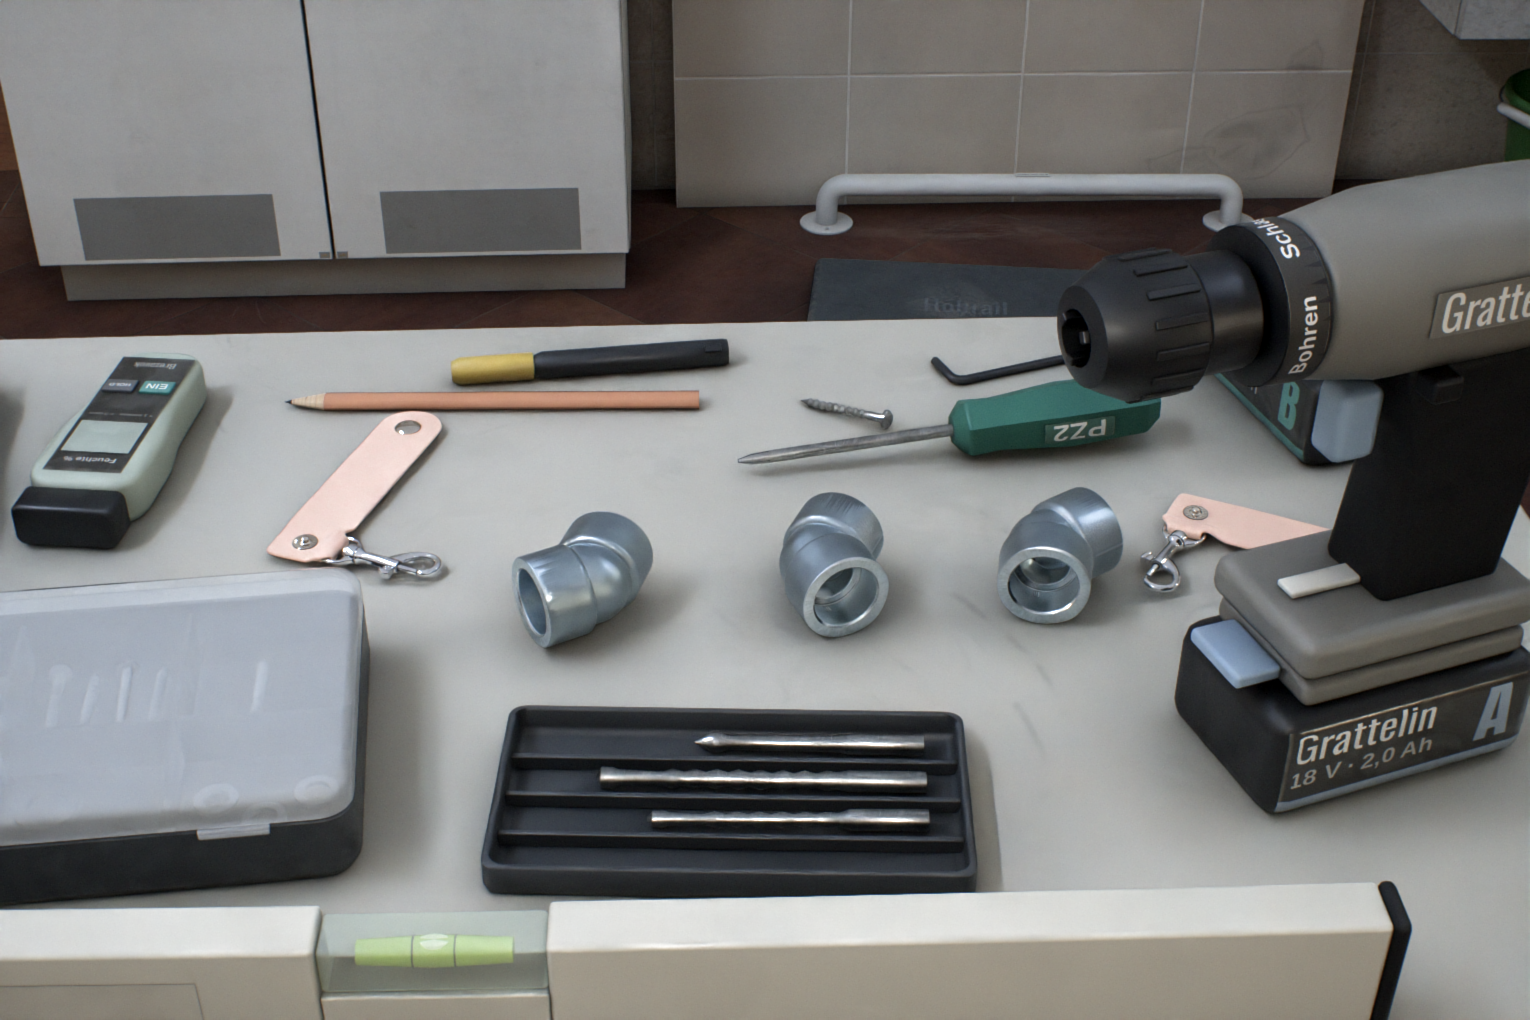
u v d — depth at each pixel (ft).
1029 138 9.601
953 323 3.357
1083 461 2.994
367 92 8.202
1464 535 2.264
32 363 3.230
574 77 8.215
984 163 9.663
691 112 9.437
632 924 1.965
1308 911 1.982
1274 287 1.964
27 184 8.346
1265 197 9.841
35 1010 1.961
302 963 1.937
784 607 2.682
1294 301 1.956
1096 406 2.959
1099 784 2.386
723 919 1.971
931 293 8.716
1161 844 2.299
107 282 8.835
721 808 2.329
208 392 3.154
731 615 2.666
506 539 2.813
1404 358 2.036
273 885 2.235
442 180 8.441
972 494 2.916
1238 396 3.114
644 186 9.882
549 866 2.199
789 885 2.203
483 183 8.459
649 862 2.257
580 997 1.976
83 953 1.926
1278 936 1.963
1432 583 2.289
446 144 8.350
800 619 2.659
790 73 9.353
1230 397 3.155
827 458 2.997
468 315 8.769
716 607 2.681
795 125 9.501
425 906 2.210
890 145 9.584
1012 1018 2.016
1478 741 2.386
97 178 8.349
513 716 2.416
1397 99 9.828
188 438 3.037
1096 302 1.936
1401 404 2.144
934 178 9.415
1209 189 9.441
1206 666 2.378
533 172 8.443
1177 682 2.460
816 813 2.327
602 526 2.618
